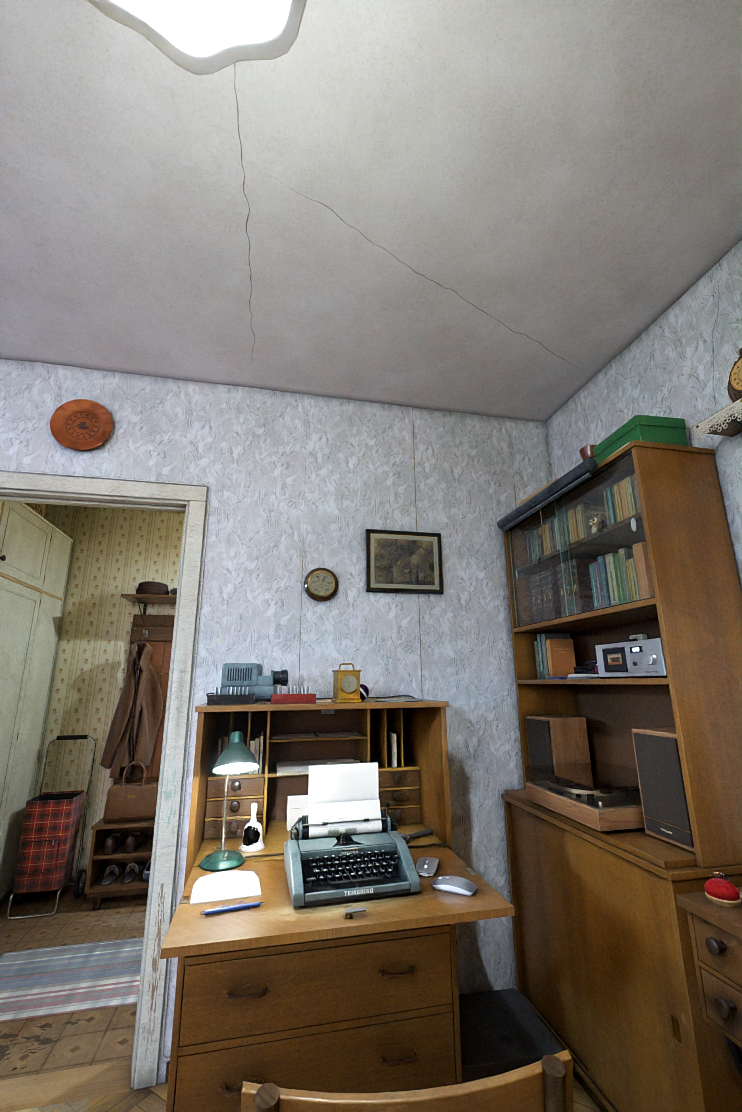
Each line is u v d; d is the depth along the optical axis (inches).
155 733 128.30
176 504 80.88
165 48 24.55
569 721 76.38
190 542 78.71
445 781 61.34
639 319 72.58
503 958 73.84
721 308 62.08
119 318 71.53
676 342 68.90
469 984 71.93
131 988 80.48
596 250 60.85
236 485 83.32
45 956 90.17
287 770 64.99
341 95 44.49
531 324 73.37
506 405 94.90
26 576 112.70
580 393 90.07
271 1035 50.89
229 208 55.02
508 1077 22.17
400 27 39.91
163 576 141.48
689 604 55.17
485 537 91.43
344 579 83.35
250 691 67.66
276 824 69.25
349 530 85.79
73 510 140.60
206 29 24.28
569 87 44.08
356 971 54.03
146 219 56.30
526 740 82.13
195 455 83.06
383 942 55.32
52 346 77.23
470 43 40.95
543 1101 22.47
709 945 39.52
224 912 42.49
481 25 39.83
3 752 106.29
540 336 75.96
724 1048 43.78
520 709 83.28
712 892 42.07
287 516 83.93
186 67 25.29
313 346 77.89
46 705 126.20
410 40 40.72
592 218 56.64
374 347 78.24
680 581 55.70
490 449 96.68
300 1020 51.77
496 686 84.50
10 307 69.14
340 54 41.59
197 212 55.48
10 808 110.57
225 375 84.95
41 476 76.22
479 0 38.37
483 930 74.21
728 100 45.20
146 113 45.78
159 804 69.05
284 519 83.68
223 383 87.21
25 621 113.22
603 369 83.85
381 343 77.32
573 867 61.58
